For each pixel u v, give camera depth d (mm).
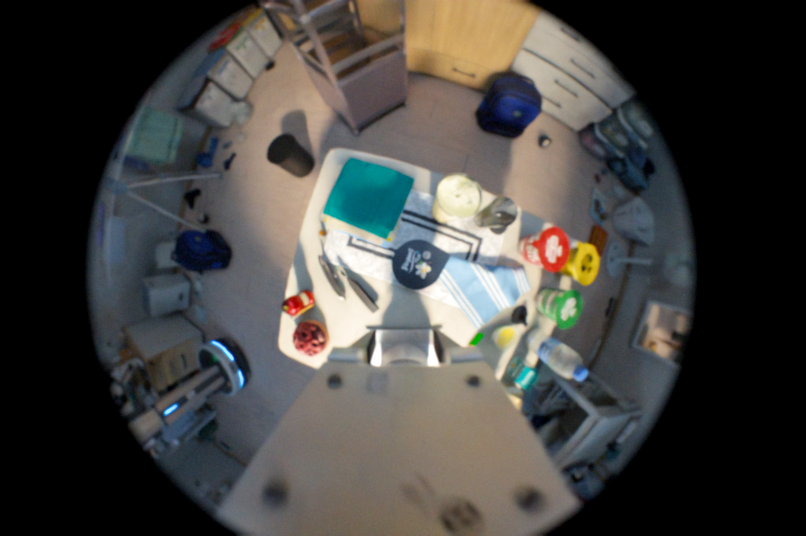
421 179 431
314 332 458
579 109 679
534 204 1069
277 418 1444
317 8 230
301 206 1174
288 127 1107
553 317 354
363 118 962
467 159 1069
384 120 1068
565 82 560
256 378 1389
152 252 996
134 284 833
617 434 465
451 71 855
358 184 421
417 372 77
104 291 510
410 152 1089
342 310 482
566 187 1025
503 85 638
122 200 559
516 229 428
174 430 757
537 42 424
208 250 1013
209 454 1507
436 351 124
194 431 1099
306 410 52
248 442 1596
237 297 1295
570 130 946
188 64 481
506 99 681
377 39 563
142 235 848
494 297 448
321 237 463
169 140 587
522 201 1074
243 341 1345
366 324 482
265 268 1245
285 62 1013
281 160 868
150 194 816
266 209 1192
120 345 646
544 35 354
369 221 430
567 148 977
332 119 1085
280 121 1102
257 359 1356
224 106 939
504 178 1065
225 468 1461
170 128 556
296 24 924
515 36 412
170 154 654
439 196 306
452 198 305
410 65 898
